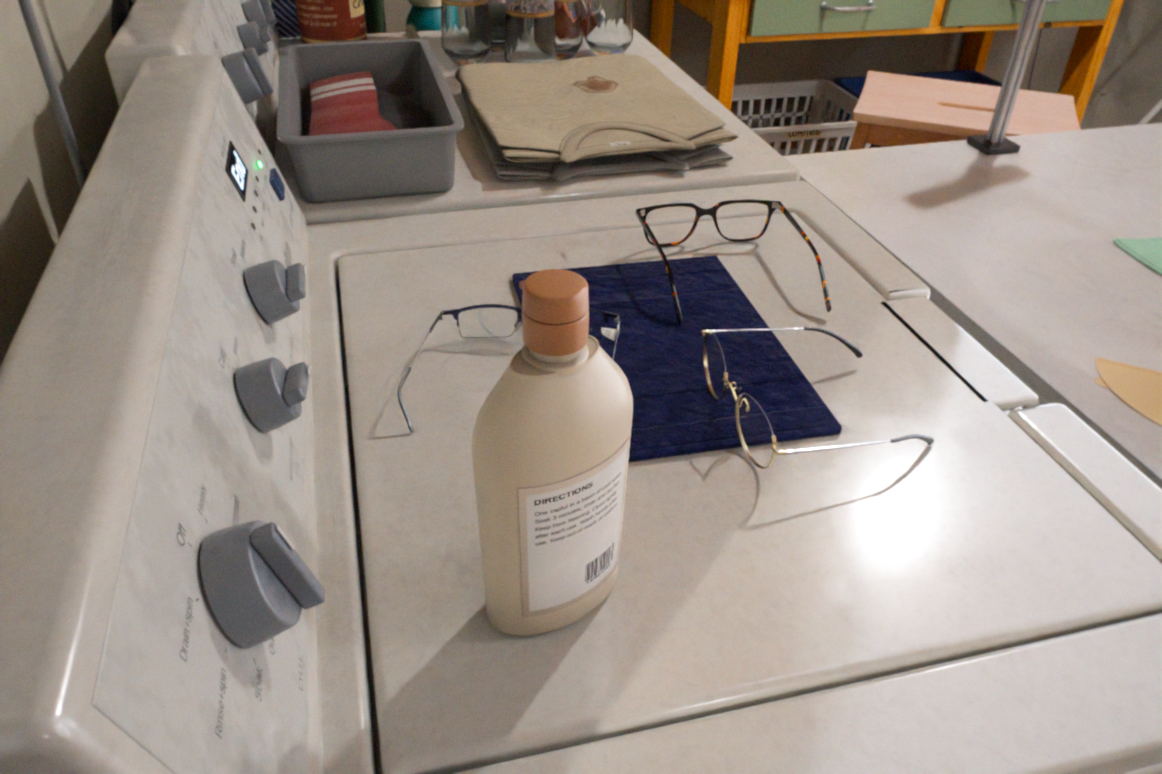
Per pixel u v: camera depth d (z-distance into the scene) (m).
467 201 0.942
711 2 2.334
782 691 0.464
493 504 0.423
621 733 0.447
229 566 0.361
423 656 0.471
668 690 0.457
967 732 0.441
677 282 0.793
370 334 0.724
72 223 0.499
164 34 0.814
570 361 0.401
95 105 0.980
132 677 0.290
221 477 0.424
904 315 0.765
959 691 0.460
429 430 0.625
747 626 0.492
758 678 0.464
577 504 0.433
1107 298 1.069
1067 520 0.564
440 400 0.654
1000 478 0.596
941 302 1.073
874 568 0.528
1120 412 0.884
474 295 0.778
